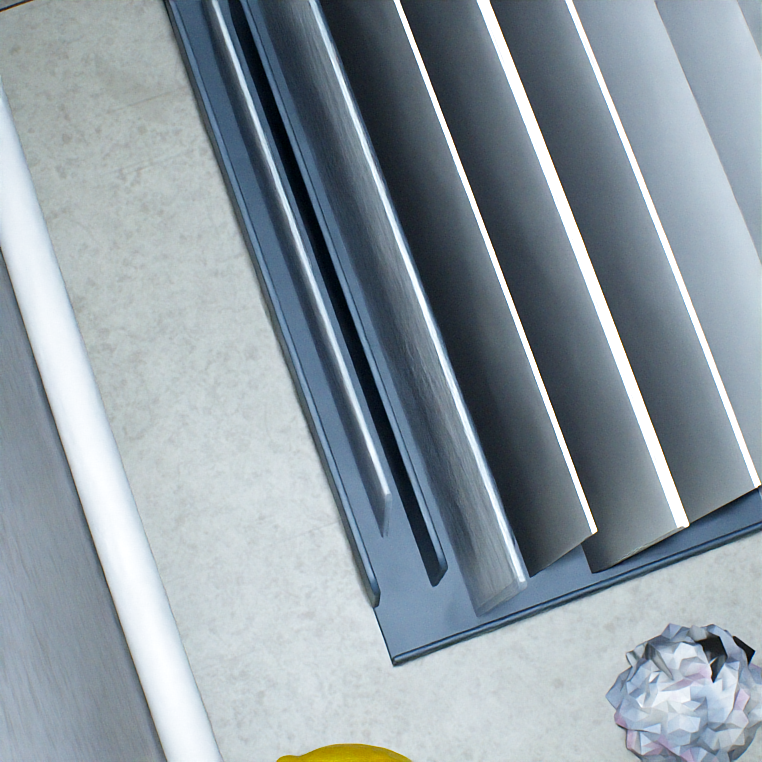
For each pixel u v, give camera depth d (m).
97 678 0.570
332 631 0.734
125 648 0.668
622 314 0.636
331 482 0.683
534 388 0.544
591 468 0.646
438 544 0.635
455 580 0.733
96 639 0.599
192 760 0.645
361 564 0.653
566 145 0.631
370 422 0.744
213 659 0.731
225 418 0.749
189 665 0.660
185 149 0.769
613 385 0.553
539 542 0.661
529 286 0.646
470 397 0.724
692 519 0.634
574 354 0.602
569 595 0.678
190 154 0.769
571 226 0.543
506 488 0.707
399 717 0.728
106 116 0.771
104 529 0.661
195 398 0.750
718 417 0.547
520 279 0.660
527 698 0.730
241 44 0.762
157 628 0.654
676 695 0.685
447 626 0.730
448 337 0.729
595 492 0.655
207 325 0.755
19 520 0.525
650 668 0.694
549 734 0.727
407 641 0.728
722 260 0.584
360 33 0.671
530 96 0.664
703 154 0.563
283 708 0.728
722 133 0.624
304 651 0.732
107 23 0.779
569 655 0.733
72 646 0.542
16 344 0.656
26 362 0.667
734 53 0.579
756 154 0.593
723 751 0.692
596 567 0.715
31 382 0.662
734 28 0.569
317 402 0.745
